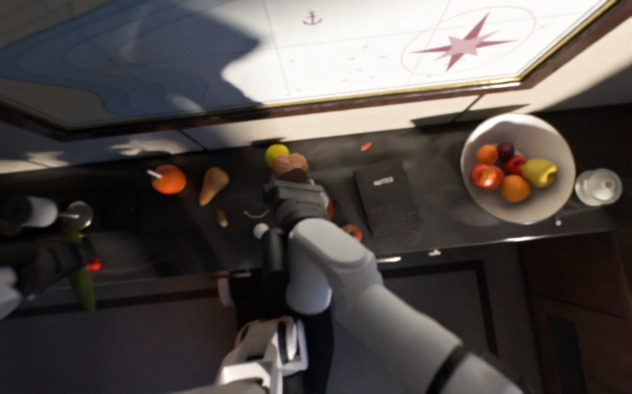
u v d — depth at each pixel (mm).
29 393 1828
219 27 452
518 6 476
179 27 443
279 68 577
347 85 672
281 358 1159
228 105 706
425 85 713
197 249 1052
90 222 1060
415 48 560
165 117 722
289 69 584
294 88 660
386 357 368
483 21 504
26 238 1054
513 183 963
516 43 579
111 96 612
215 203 1068
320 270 453
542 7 485
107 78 549
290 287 483
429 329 360
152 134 886
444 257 1857
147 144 962
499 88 731
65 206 1069
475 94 751
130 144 946
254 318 1680
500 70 679
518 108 999
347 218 1051
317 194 629
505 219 926
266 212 1060
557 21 525
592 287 1306
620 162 1049
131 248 1058
